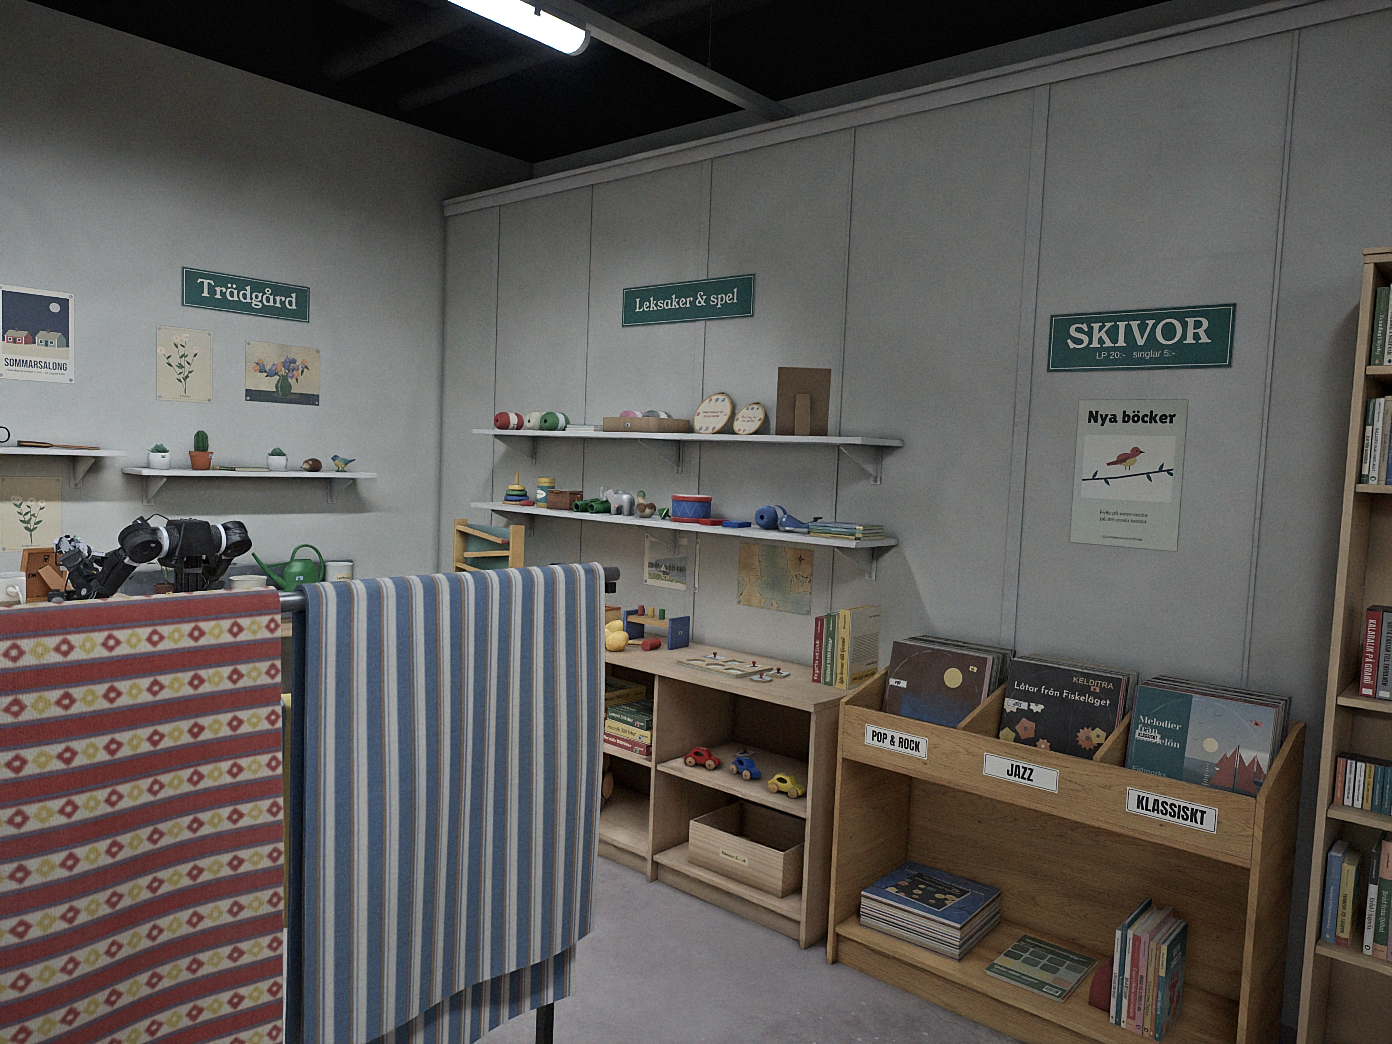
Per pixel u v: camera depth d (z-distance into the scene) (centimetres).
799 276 353.5
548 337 444.8
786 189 356.3
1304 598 252.6
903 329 326.5
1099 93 283.1
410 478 490.5
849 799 297.4
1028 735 278.2
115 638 116.7
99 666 115.4
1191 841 229.2
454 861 155.9
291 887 140.4
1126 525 280.9
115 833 117.3
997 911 300.7
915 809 325.5
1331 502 248.2
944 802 318.5
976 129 308.0
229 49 410.0
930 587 322.3
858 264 337.3
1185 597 271.3
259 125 421.6
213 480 418.4
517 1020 261.1
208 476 416.7
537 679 166.3
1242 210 259.8
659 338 399.6
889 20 388.5
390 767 144.8
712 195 379.3
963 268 312.0
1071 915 292.1
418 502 495.1
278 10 424.0
